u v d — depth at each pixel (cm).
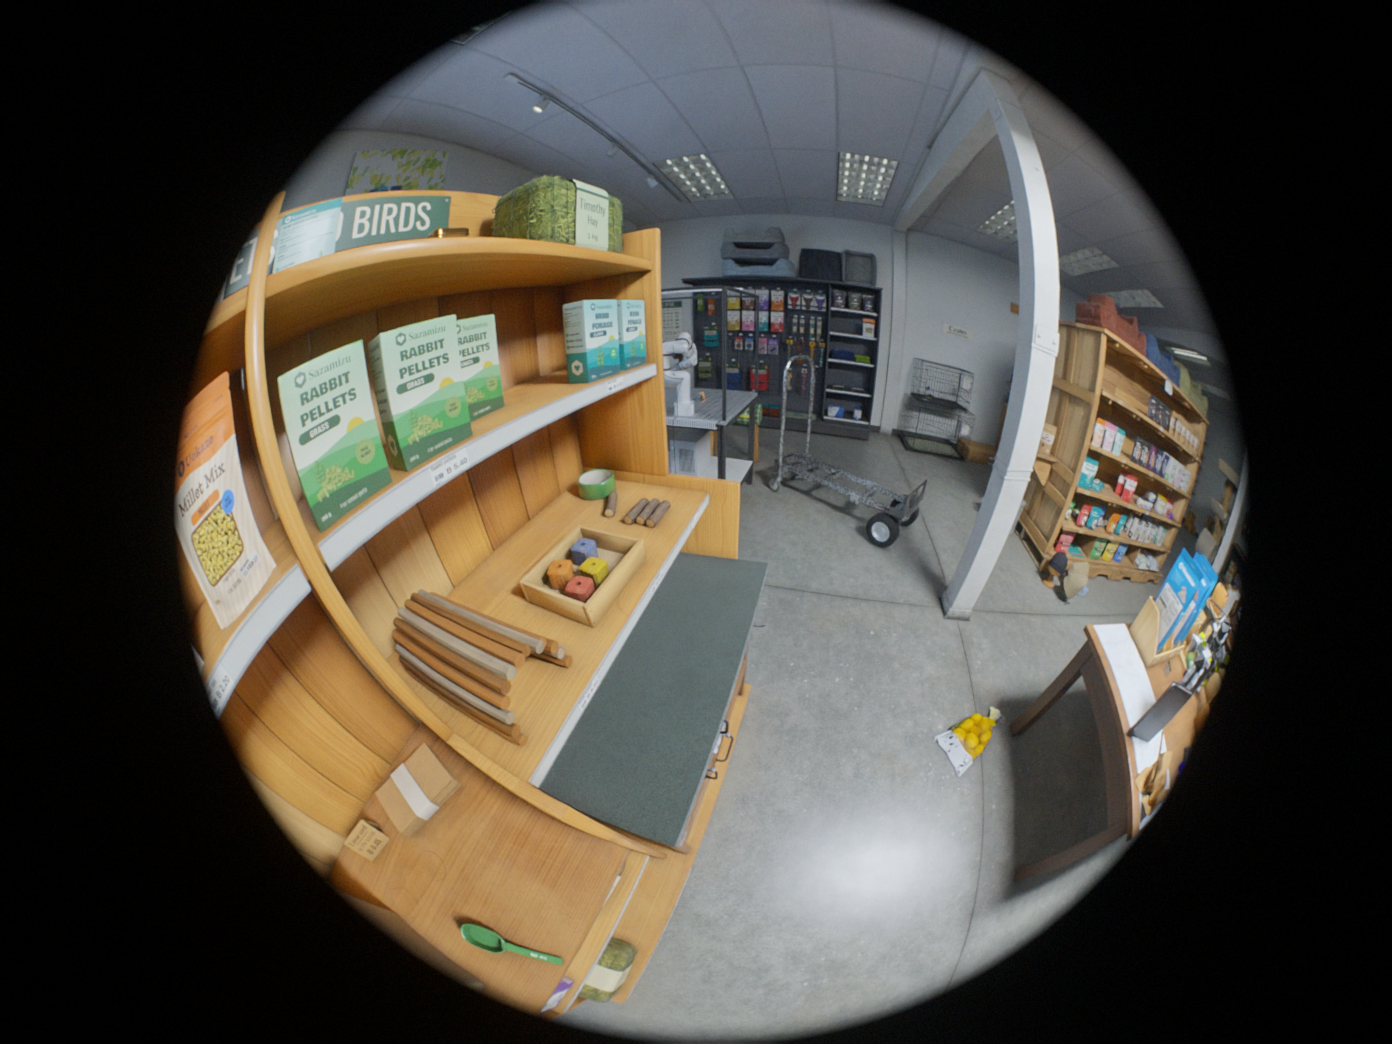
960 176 147.8
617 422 93.1
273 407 16.5
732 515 97.5
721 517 98.9
